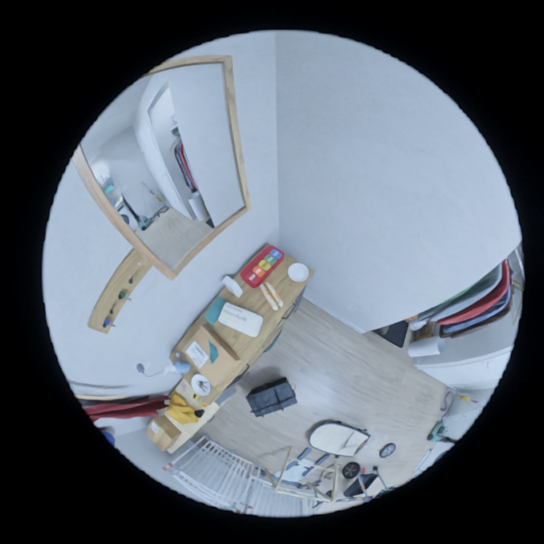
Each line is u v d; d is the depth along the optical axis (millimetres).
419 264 453
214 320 626
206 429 777
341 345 1297
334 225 651
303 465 569
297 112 304
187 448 493
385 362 1153
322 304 1422
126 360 286
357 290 897
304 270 763
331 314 1438
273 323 642
